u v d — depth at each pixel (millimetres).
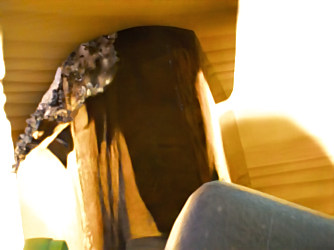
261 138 362
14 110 339
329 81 351
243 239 83
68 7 318
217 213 84
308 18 334
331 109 359
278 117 357
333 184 381
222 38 333
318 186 381
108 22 323
